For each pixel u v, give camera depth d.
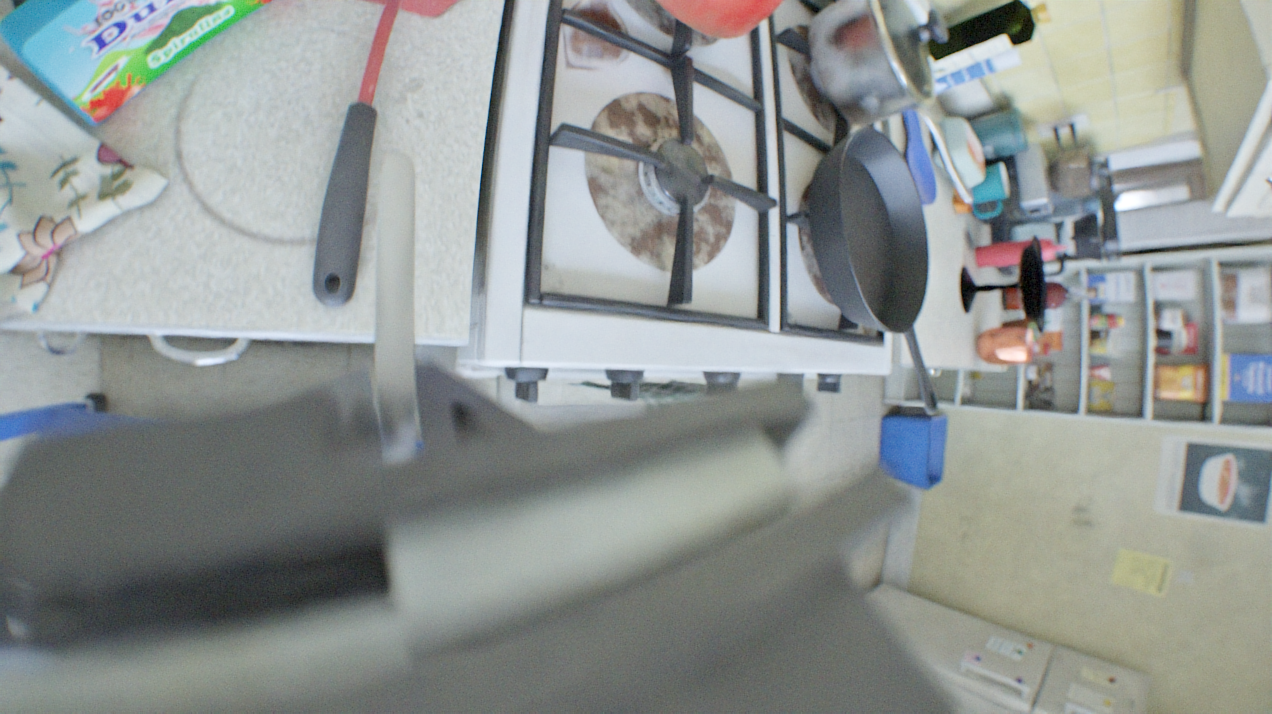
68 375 0.605
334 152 0.213
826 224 0.403
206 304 0.181
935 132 0.468
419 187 0.242
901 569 2.456
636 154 0.313
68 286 0.139
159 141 0.160
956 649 1.701
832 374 0.610
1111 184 0.663
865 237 0.492
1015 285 0.690
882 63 0.390
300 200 0.205
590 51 0.323
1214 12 0.249
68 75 0.104
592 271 0.330
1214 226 0.944
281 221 0.201
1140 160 0.716
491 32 0.259
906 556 2.438
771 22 0.439
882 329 0.437
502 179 0.279
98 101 0.129
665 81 0.366
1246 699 0.749
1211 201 0.422
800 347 0.459
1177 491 1.225
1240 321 0.951
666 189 0.339
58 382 0.592
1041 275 0.696
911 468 2.196
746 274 0.423
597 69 0.327
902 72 0.384
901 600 2.246
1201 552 1.090
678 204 0.349
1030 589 1.768
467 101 0.254
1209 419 1.049
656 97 0.358
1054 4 0.428
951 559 2.191
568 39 0.312
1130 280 1.324
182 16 0.138
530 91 0.287
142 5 0.114
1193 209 1.007
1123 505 1.434
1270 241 0.852
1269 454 0.892
